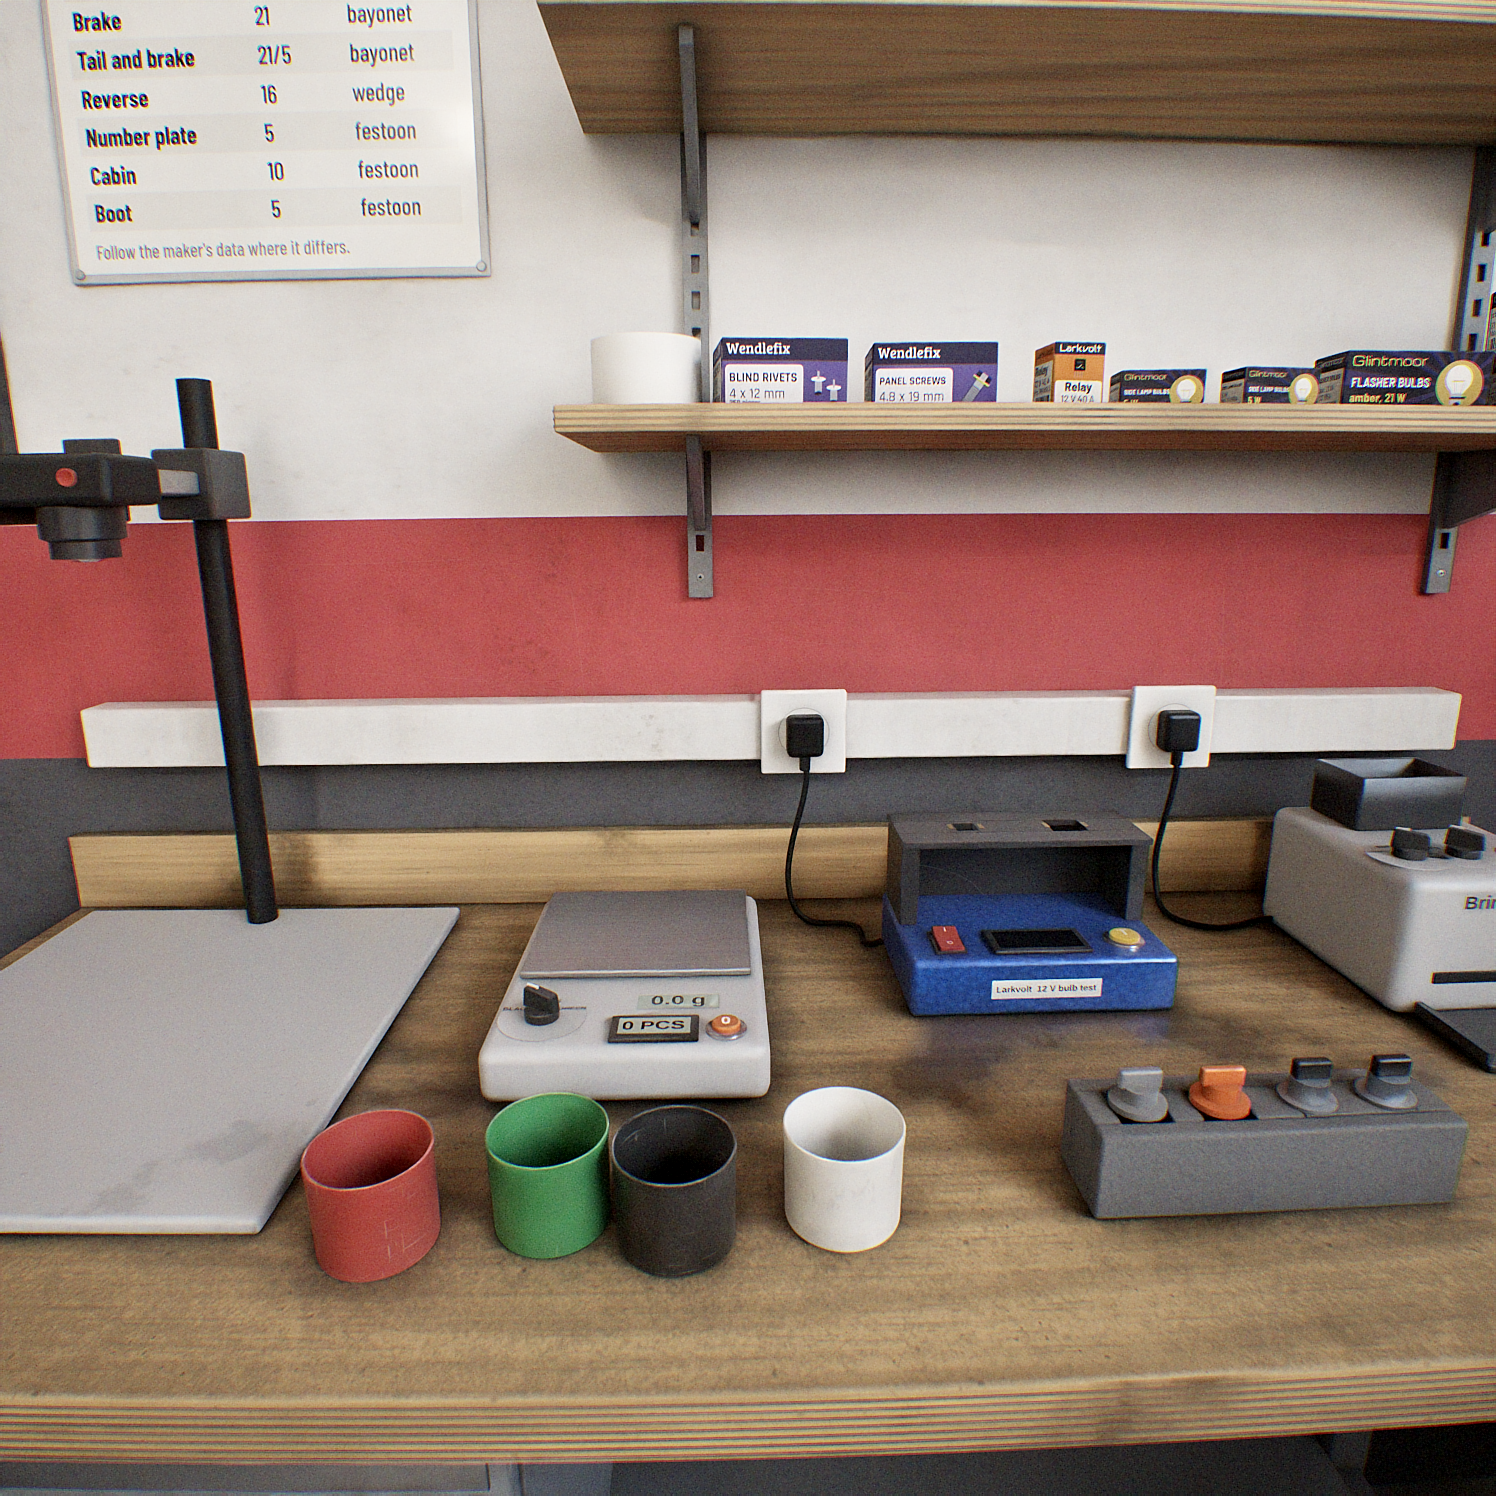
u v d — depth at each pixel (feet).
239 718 2.851
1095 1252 1.691
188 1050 2.285
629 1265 1.675
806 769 3.002
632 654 3.151
